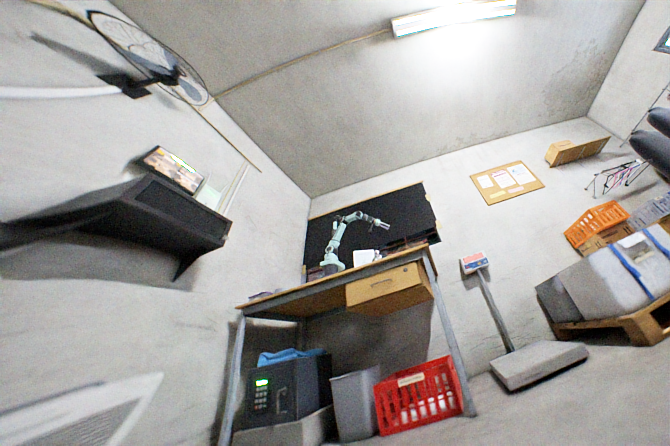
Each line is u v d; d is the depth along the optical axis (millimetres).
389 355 1385
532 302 1450
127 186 581
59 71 664
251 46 1137
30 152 568
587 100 2512
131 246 671
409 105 1940
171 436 621
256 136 1665
